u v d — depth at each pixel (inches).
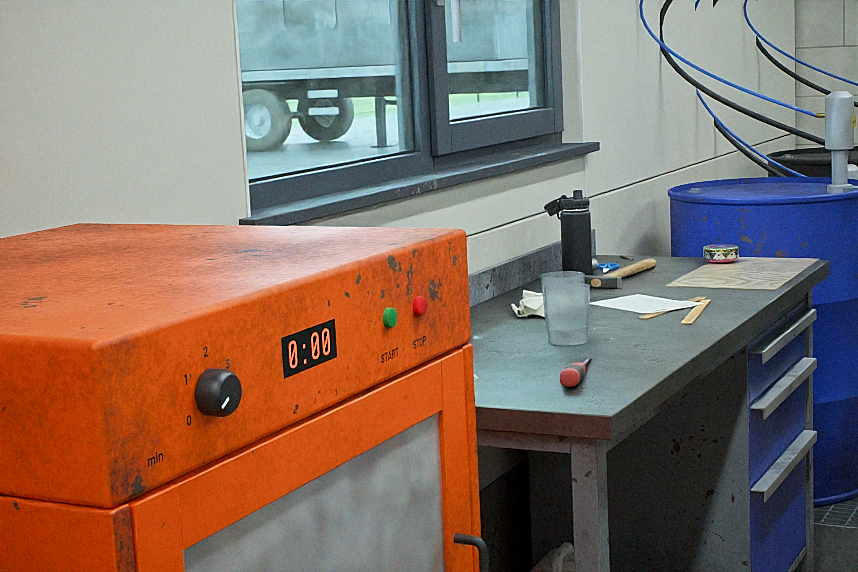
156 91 88.26
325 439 57.07
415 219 119.10
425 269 64.29
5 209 77.13
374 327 60.32
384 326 61.08
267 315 53.11
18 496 47.45
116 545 45.85
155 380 47.33
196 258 62.17
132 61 86.14
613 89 160.17
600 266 144.16
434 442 66.88
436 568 70.94
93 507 46.13
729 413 124.17
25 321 48.78
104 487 45.56
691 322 114.41
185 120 90.94
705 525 126.92
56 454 46.21
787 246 154.85
